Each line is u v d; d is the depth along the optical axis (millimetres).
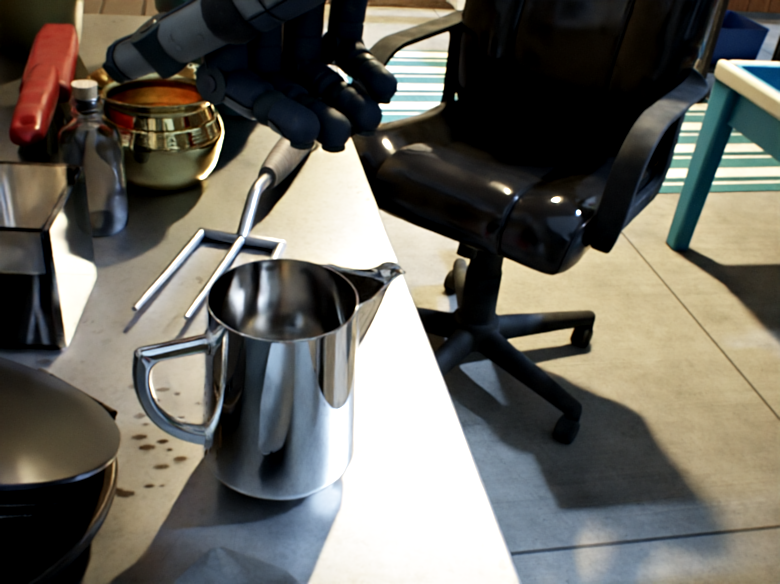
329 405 357
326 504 389
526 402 1852
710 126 2298
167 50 296
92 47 892
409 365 483
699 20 1595
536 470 1677
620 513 1600
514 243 1448
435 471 413
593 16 1708
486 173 1507
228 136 730
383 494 398
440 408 454
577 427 1738
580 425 1804
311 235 598
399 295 543
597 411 1848
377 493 398
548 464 1694
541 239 1426
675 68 1625
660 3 1606
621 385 1935
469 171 1511
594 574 1473
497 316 1905
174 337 484
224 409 356
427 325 1923
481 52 1810
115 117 597
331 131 313
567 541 1530
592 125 1777
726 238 2610
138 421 424
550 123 1836
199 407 436
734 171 3059
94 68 840
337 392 358
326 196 652
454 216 1479
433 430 438
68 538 331
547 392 1760
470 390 1868
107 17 985
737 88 2170
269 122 309
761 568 1520
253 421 351
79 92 523
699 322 2191
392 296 542
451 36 1868
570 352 2025
